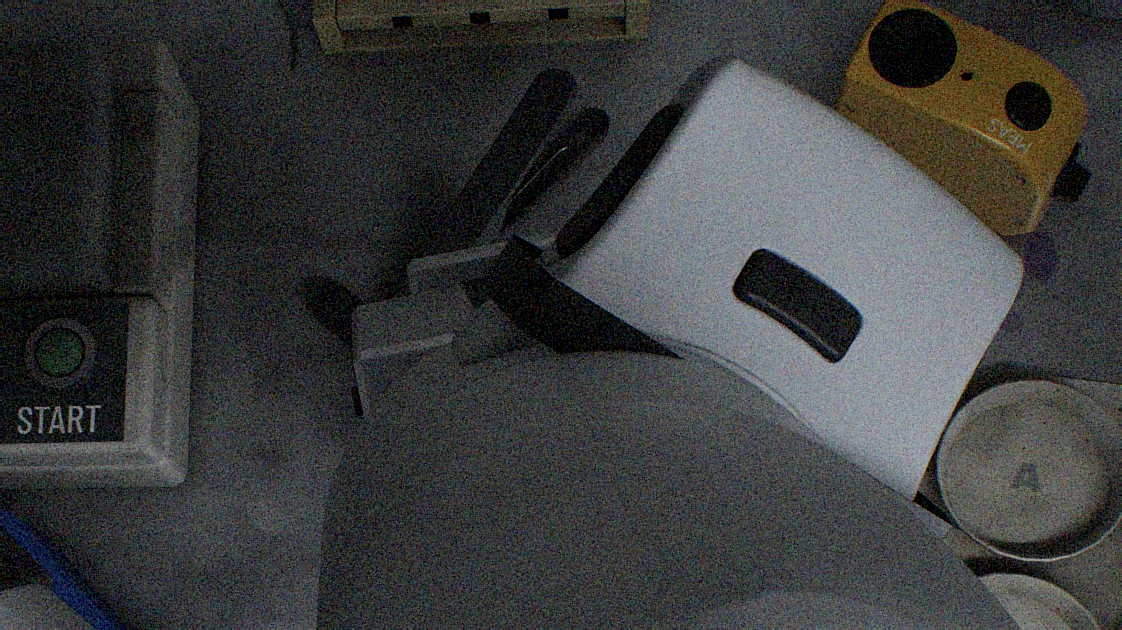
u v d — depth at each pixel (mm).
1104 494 709
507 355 287
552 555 188
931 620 174
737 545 180
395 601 208
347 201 783
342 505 289
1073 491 711
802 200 294
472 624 186
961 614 179
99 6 819
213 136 798
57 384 698
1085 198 740
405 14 761
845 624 169
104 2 819
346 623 225
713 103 293
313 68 798
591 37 779
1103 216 737
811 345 295
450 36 788
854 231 296
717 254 292
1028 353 730
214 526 760
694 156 292
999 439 719
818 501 195
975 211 732
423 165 782
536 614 179
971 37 681
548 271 302
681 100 305
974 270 300
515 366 277
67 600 712
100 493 770
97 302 708
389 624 205
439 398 281
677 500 192
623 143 771
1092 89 749
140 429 695
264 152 793
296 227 783
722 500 190
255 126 796
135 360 700
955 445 721
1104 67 750
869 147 298
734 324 292
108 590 761
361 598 224
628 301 290
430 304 394
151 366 702
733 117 293
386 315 391
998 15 761
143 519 765
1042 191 690
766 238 293
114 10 817
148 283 707
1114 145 743
